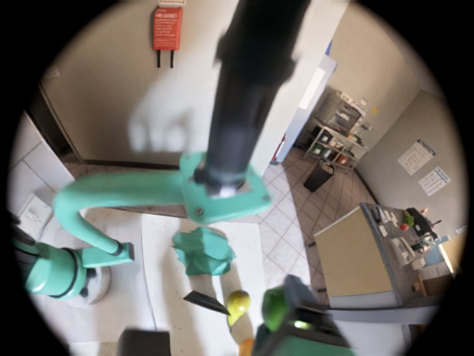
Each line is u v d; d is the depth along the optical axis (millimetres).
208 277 313
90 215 298
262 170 1764
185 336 208
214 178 80
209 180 84
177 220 386
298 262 1323
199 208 75
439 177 1167
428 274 450
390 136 2246
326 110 1962
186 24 484
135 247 289
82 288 150
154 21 402
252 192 93
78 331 115
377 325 442
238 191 89
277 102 1038
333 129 2123
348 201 2320
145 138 1229
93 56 456
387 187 2427
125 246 214
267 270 1208
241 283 323
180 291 273
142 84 782
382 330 395
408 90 1323
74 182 60
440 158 1121
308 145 2673
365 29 797
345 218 968
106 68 574
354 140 2381
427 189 1423
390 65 1102
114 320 169
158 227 356
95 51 433
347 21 796
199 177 86
